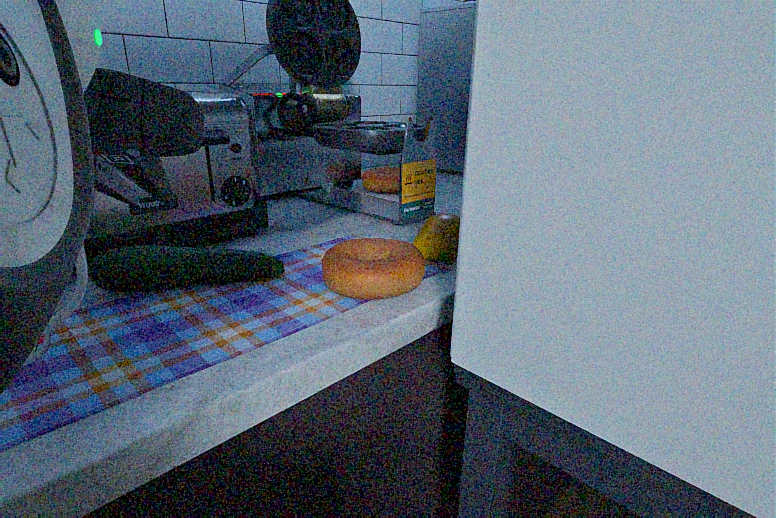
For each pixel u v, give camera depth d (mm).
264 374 376
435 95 1162
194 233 629
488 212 339
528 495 1008
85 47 157
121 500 342
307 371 399
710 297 252
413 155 741
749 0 212
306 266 593
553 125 290
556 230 305
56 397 343
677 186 250
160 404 340
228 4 908
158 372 374
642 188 262
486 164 330
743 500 265
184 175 608
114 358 393
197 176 621
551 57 280
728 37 220
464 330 383
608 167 273
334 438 495
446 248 589
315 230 739
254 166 677
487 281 354
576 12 265
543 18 278
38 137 78
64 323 446
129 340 420
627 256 277
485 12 303
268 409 379
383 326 457
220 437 353
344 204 856
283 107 841
